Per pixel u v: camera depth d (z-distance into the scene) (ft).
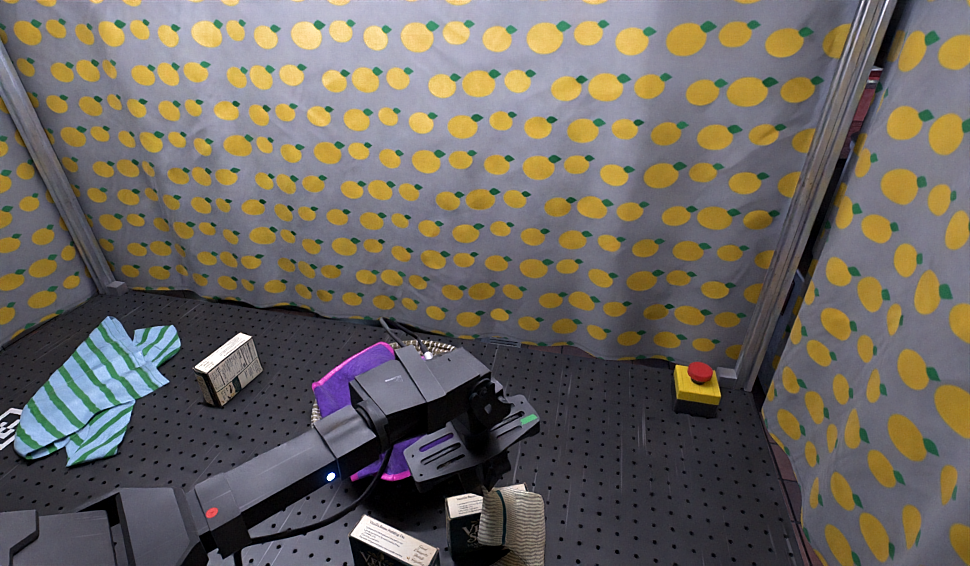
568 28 2.363
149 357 3.313
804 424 2.445
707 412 2.792
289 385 3.084
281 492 1.146
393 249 3.294
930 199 1.719
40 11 3.018
